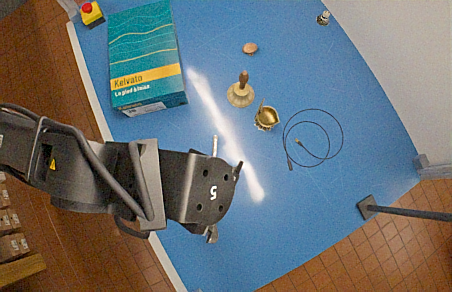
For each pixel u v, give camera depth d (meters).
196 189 0.195
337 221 0.689
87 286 1.342
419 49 0.546
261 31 0.793
